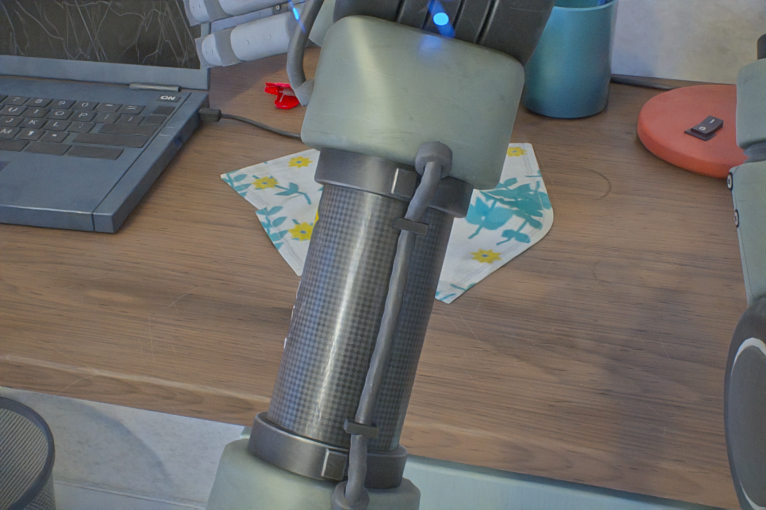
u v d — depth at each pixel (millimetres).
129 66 1032
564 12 967
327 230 424
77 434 1553
